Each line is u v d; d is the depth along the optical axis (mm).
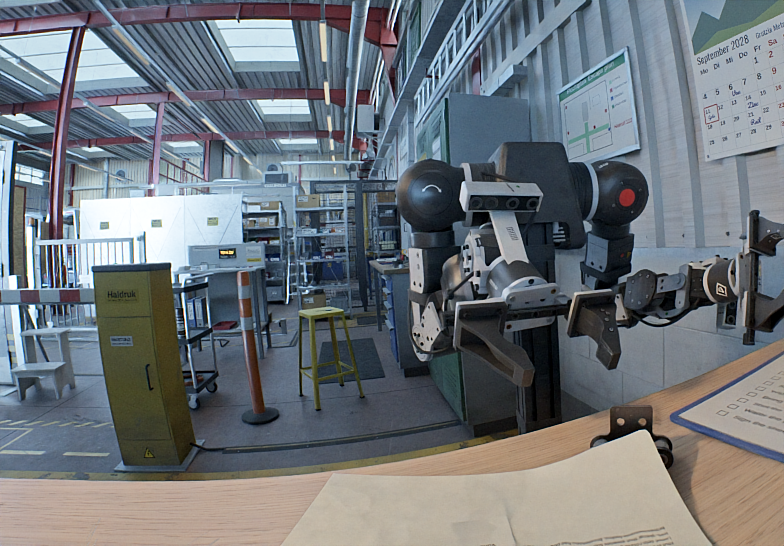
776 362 346
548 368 610
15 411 1451
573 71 1934
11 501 109
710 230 1222
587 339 1842
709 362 1176
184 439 1544
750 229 450
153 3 5699
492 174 478
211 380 2362
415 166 553
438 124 2228
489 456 250
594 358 1789
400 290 3105
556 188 588
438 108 2240
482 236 450
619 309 653
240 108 12442
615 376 1641
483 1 2797
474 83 3227
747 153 1075
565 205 590
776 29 901
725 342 1120
